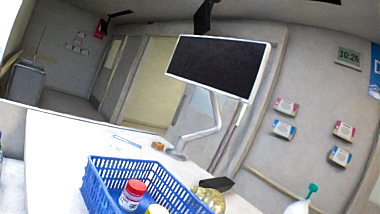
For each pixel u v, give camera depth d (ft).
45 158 1.434
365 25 2.040
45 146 1.613
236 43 2.108
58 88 18.034
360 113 2.608
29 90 9.140
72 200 1.102
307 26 4.630
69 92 18.667
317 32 4.275
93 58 18.843
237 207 1.656
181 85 19.102
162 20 12.264
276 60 5.237
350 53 3.033
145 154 2.358
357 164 2.301
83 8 16.656
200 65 2.538
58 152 1.613
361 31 2.399
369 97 2.317
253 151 5.649
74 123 2.467
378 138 1.597
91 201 1.045
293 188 4.050
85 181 1.174
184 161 2.589
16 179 1.992
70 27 16.867
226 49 2.222
